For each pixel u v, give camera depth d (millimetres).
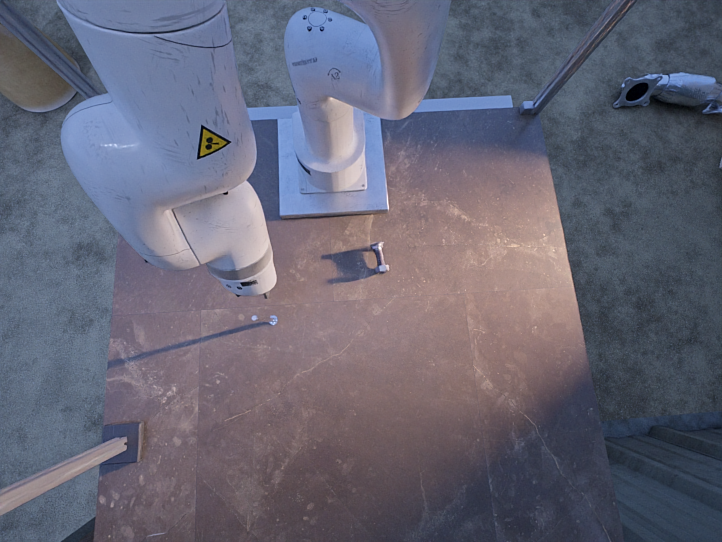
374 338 561
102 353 1267
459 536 504
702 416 1251
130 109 182
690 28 1608
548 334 567
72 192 1395
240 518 505
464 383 549
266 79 1518
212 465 519
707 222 1409
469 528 507
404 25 189
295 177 600
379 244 570
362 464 522
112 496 508
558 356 560
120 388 540
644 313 1327
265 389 542
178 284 575
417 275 584
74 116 192
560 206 1414
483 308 574
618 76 1548
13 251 1341
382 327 565
